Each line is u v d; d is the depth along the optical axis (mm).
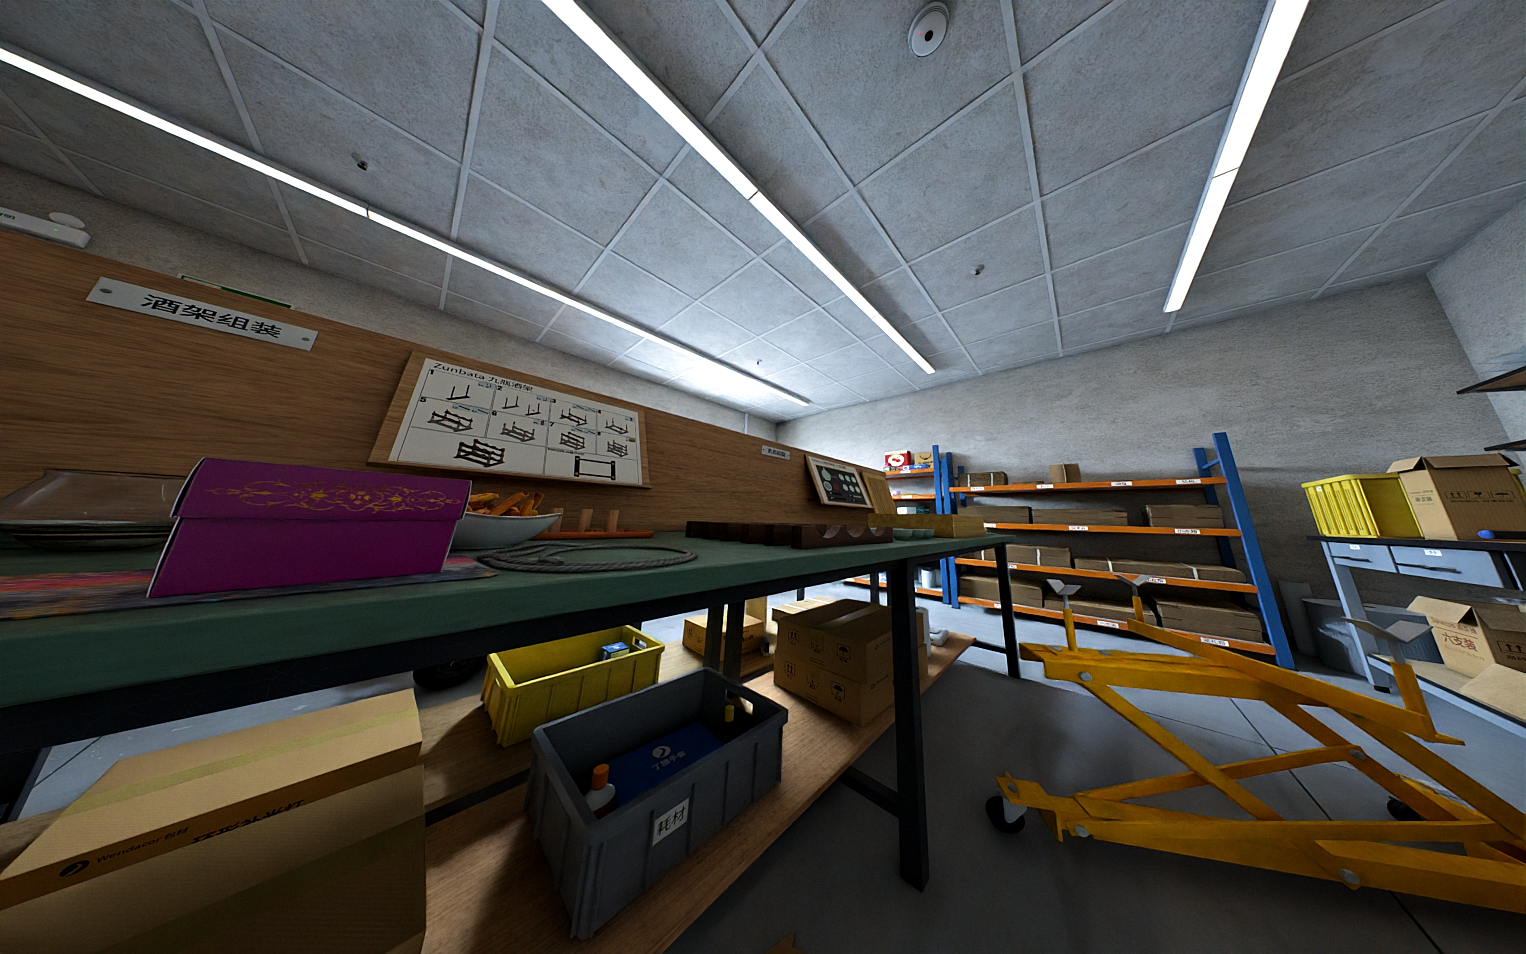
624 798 557
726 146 1340
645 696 767
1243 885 621
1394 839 570
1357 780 896
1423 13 947
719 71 1115
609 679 916
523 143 1351
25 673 108
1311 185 1425
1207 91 1130
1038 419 2941
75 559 244
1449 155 1296
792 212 1620
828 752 769
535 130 1303
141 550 297
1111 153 1325
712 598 363
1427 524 1167
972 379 3380
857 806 769
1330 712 1235
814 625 1062
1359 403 1930
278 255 1993
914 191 1500
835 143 1318
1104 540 2509
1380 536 1290
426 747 747
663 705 794
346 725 698
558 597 217
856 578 3301
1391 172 1365
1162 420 2439
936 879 616
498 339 2732
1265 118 1199
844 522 1675
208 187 1578
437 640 210
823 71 1108
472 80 1157
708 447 1112
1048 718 1144
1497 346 1627
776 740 680
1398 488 1284
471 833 552
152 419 444
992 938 530
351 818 424
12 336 390
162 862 366
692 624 1369
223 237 1869
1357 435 1914
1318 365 2048
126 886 343
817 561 426
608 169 1443
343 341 571
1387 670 1345
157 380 449
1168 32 999
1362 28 980
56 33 1070
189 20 1033
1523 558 892
